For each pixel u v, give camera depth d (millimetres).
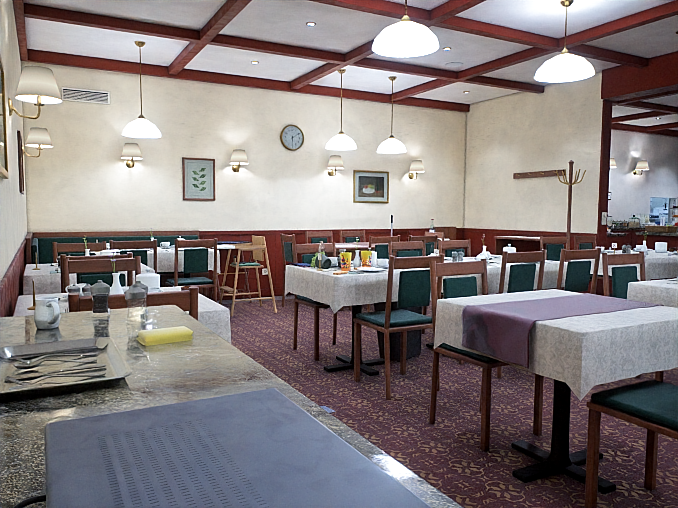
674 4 4494
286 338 5074
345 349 4681
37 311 1326
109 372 974
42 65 6077
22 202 4857
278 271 7582
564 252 4068
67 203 6293
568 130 7230
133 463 448
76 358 1065
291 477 426
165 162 6769
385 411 3233
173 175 6826
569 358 1978
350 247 6439
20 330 1319
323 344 4853
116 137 6486
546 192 7577
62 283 3321
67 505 383
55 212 6242
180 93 6794
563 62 4375
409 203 8535
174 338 1210
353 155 8006
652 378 3907
